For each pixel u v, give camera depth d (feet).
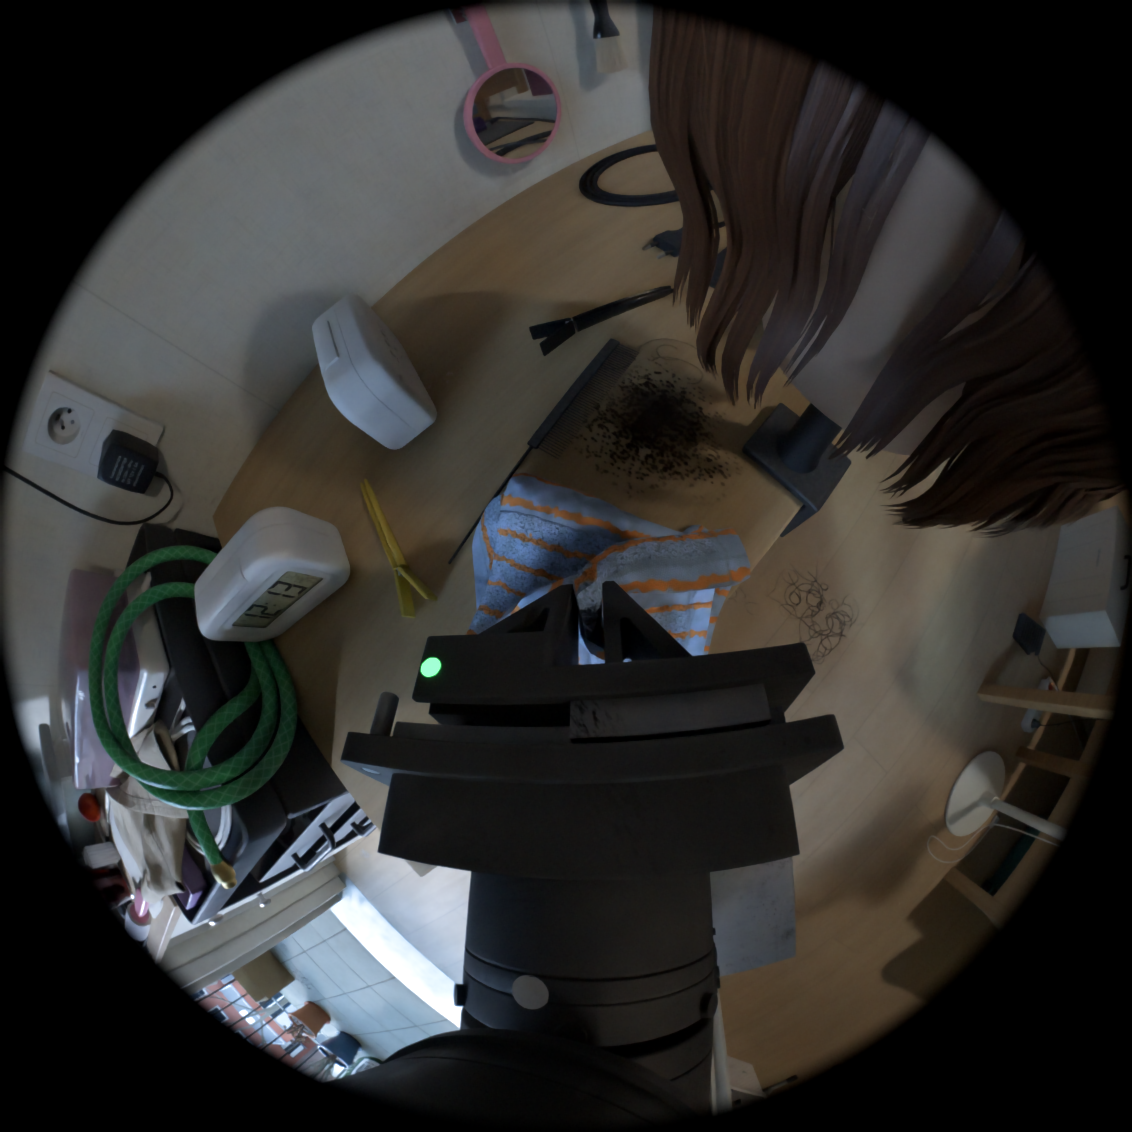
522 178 1.078
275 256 0.734
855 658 2.705
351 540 0.935
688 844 0.173
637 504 0.791
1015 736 1.998
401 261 1.087
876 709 2.573
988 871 1.674
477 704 0.280
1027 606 2.200
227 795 0.550
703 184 0.171
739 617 3.001
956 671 2.394
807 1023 1.786
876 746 2.507
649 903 0.166
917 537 2.705
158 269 0.454
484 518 0.798
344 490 0.971
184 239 0.457
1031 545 2.262
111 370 0.512
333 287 0.978
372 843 3.320
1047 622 2.006
